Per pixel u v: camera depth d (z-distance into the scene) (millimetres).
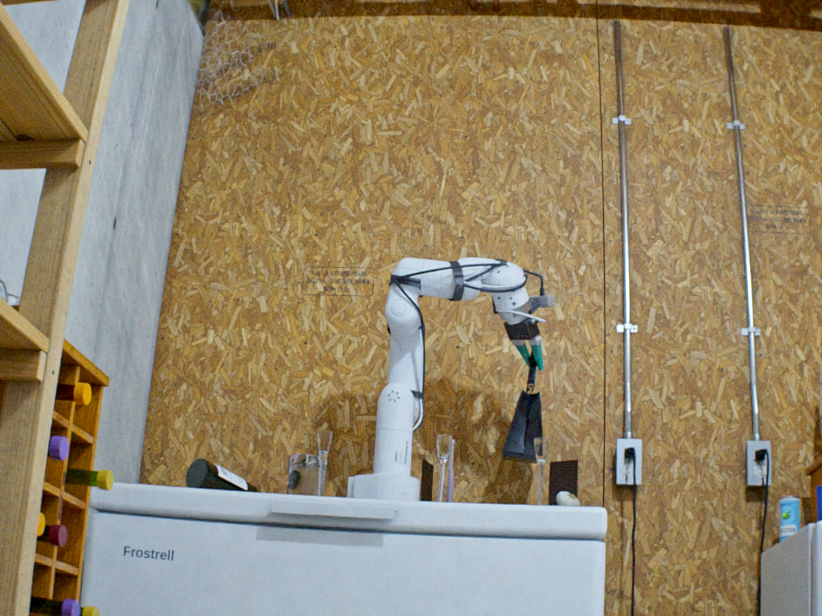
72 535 1676
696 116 2854
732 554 2450
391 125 2942
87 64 1506
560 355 2668
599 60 2946
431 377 2686
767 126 2822
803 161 2775
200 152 2982
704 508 2497
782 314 2637
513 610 1881
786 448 2520
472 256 2784
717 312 2659
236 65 3071
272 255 2848
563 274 2740
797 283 2660
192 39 3011
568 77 2936
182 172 2967
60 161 1431
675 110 2867
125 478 2581
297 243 2851
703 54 2919
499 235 2796
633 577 2356
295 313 2784
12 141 1455
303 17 3103
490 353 2690
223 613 1934
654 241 2743
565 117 2894
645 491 2529
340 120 2966
